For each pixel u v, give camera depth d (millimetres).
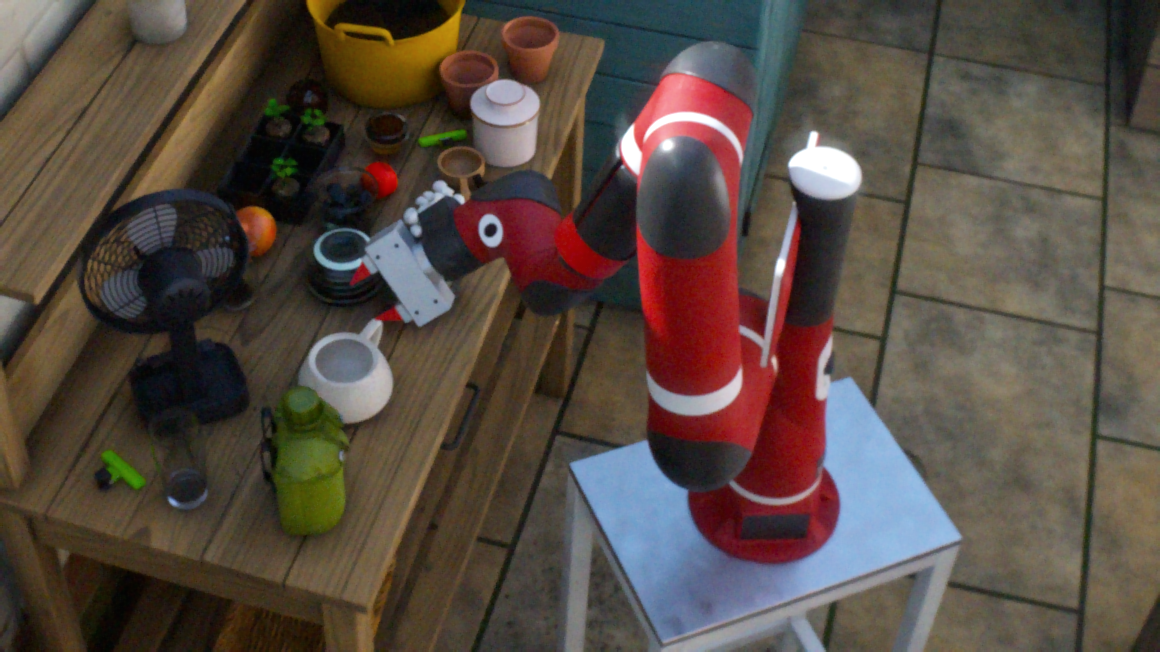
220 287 2270
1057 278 3660
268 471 2252
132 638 2774
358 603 2089
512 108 2649
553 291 2065
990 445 3319
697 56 1795
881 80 4214
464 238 2182
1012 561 3103
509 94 2654
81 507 2218
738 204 3343
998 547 3130
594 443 3389
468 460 3036
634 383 3496
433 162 2712
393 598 2819
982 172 3937
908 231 3797
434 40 2739
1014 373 3459
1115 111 4085
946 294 3642
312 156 2695
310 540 2164
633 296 3603
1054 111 4095
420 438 2285
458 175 2681
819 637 3006
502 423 3098
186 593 2848
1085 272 3669
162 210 2170
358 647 2197
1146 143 3989
